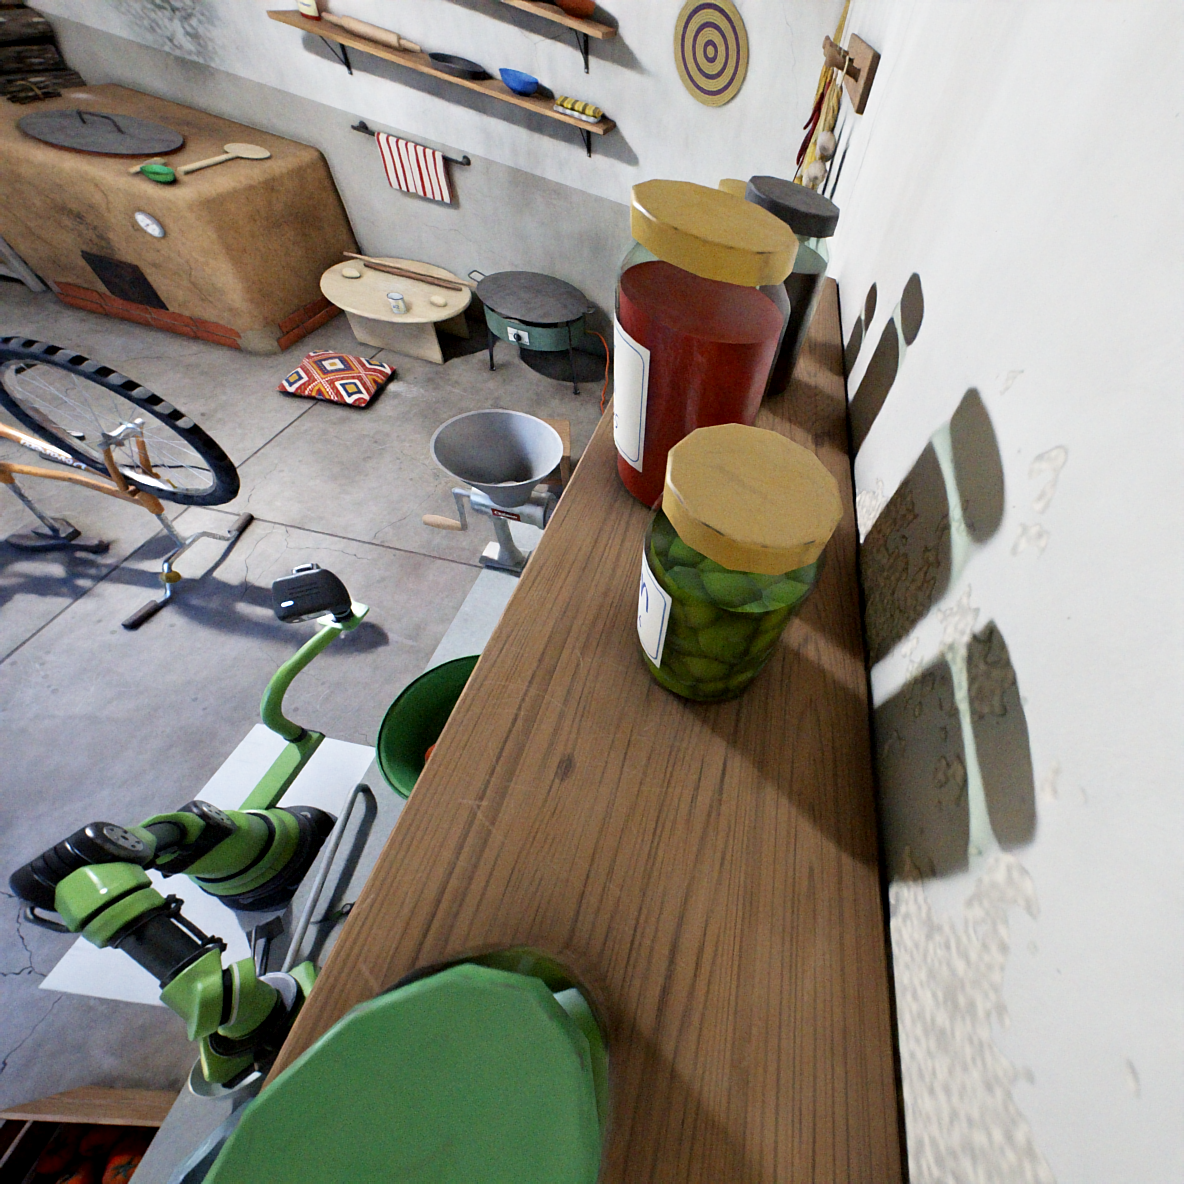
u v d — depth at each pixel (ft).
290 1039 0.532
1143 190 0.573
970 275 0.986
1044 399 0.672
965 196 1.098
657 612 0.700
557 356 10.168
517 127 7.655
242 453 6.806
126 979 2.470
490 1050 0.302
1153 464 0.483
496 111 7.523
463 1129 0.280
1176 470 0.458
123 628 5.141
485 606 3.558
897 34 2.347
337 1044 0.287
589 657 0.893
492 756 0.753
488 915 0.638
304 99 7.602
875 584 1.125
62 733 4.500
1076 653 0.526
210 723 4.842
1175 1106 0.350
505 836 0.695
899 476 1.128
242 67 7.363
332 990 0.562
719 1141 0.569
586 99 7.323
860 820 0.841
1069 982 0.451
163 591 5.462
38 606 5.061
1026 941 0.508
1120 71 0.660
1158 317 0.514
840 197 3.078
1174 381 0.480
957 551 0.809
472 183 8.299
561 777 0.760
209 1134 1.902
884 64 2.528
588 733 0.811
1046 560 0.601
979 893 0.587
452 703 3.080
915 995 0.663
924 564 0.910
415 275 8.720
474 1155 0.275
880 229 1.835
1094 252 0.635
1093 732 0.484
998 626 0.664
